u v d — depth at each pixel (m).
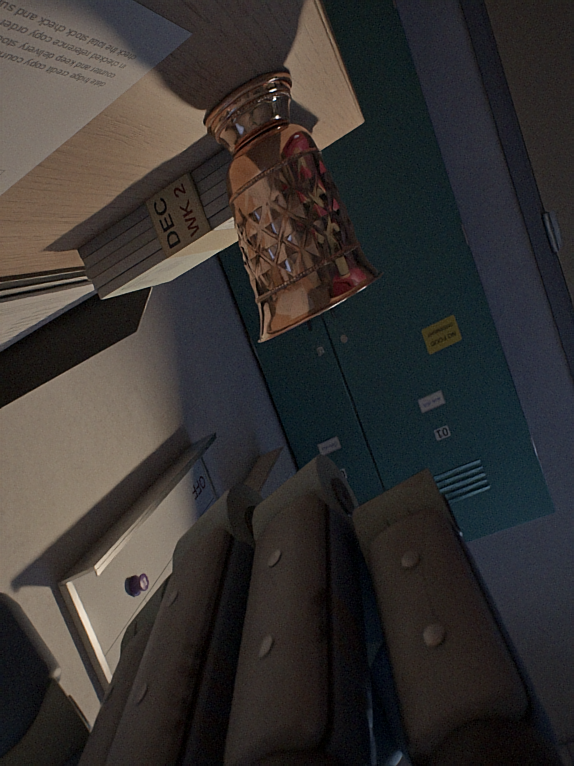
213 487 1.353
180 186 0.397
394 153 1.743
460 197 2.081
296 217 0.299
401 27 1.670
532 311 2.106
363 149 1.761
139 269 0.424
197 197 0.395
